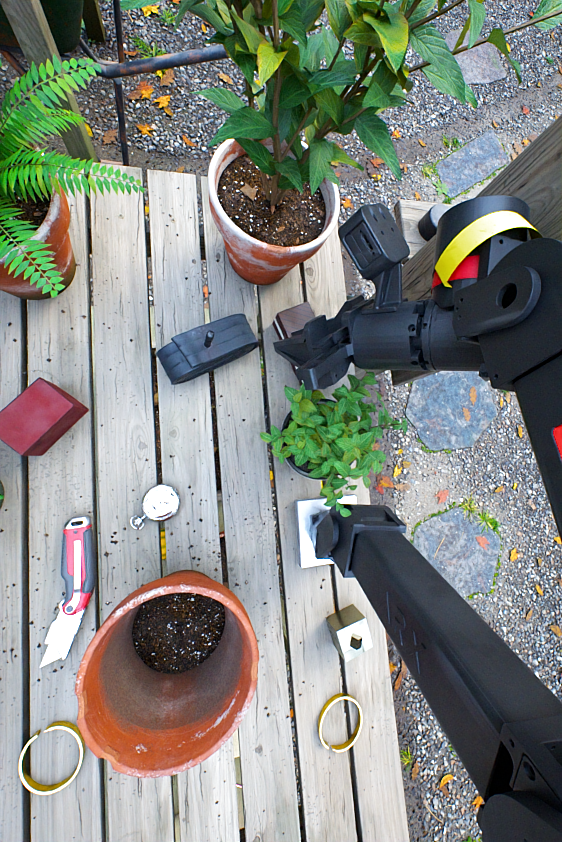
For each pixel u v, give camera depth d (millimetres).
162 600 398
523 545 1542
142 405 461
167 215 504
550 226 248
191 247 507
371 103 217
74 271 453
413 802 1265
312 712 464
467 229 235
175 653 392
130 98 1340
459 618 239
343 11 241
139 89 1353
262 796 435
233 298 513
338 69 266
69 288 457
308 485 505
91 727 288
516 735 160
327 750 463
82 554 402
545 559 1564
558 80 2044
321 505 489
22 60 1263
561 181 239
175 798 827
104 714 307
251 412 497
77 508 425
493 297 191
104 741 292
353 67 266
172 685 376
